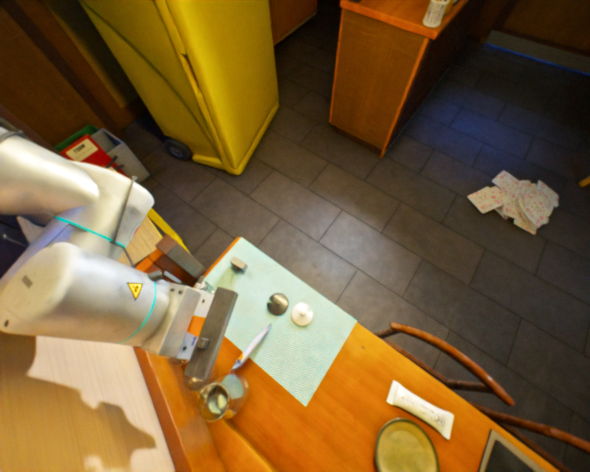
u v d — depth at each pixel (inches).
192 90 55.76
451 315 60.33
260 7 62.45
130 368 22.56
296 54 106.87
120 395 19.66
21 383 13.82
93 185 15.20
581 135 85.48
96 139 69.75
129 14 45.63
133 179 16.27
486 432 27.53
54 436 13.85
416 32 51.21
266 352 30.99
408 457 26.33
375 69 61.98
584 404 52.80
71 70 66.20
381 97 66.38
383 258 66.76
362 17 55.45
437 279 64.19
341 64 66.37
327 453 26.77
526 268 65.32
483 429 27.63
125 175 71.65
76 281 11.25
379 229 70.49
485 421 27.94
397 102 64.74
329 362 30.47
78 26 65.93
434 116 90.06
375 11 52.86
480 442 27.16
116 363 21.26
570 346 57.41
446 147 83.61
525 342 57.72
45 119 67.59
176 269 33.17
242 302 33.65
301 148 83.63
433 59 63.50
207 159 77.02
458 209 73.17
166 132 73.90
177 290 15.61
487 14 104.14
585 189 75.95
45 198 14.24
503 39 104.95
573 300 61.80
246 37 60.43
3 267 55.86
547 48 99.82
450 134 86.18
